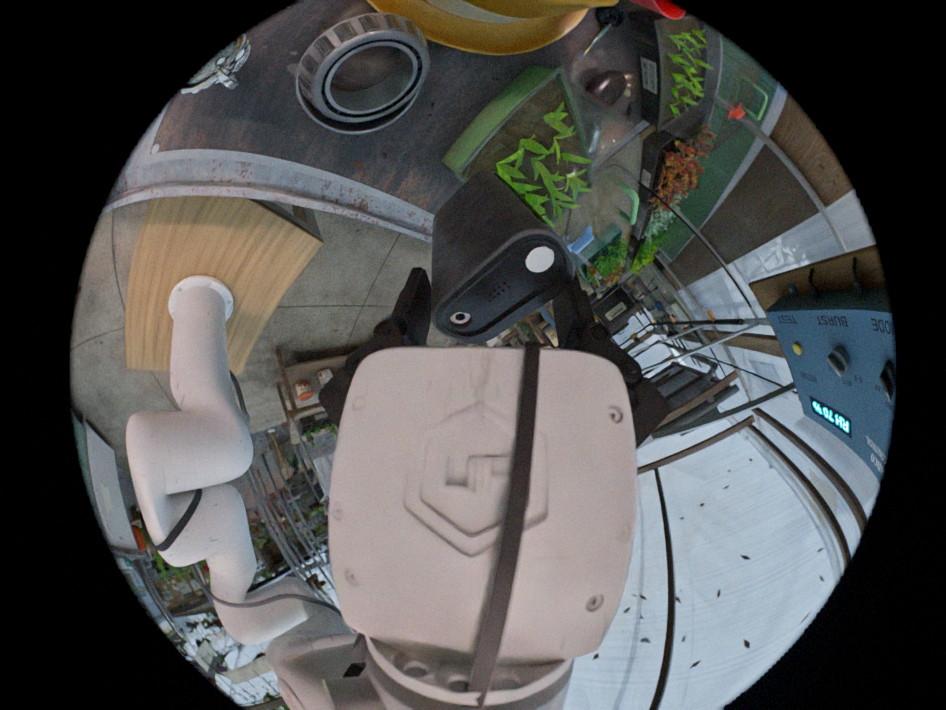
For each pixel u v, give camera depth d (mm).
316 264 925
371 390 67
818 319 90
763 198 255
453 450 57
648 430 74
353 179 196
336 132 133
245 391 1205
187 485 98
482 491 51
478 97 165
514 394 62
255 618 104
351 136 147
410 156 209
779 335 193
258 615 111
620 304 3283
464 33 74
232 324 281
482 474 53
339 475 56
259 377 1227
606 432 56
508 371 66
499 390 63
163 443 79
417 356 71
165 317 148
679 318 1623
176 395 129
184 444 104
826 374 93
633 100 204
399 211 287
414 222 323
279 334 1100
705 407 1500
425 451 56
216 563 107
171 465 82
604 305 3379
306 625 135
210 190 82
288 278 311
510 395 62
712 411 1720
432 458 56
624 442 55
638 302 2644
